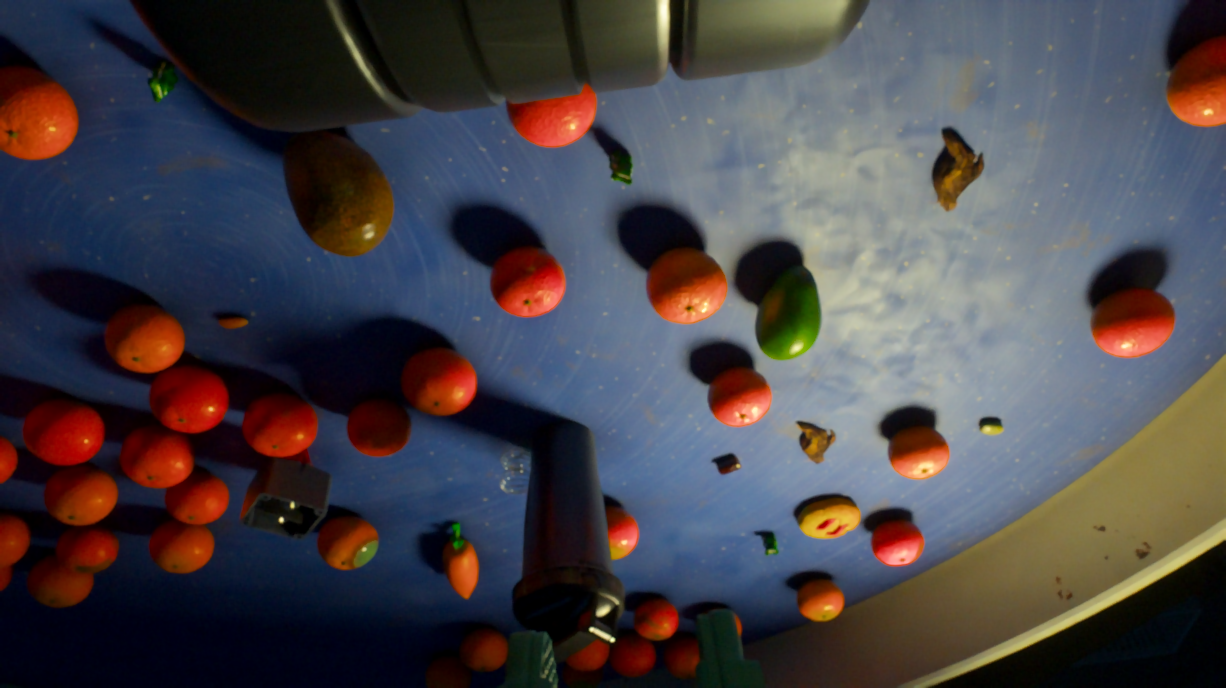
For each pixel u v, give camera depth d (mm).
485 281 790
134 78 629
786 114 678
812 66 648
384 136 675
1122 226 779
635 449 989
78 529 1019
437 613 1258
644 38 141
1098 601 1056
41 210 710
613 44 142
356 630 1285
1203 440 950
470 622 1283
